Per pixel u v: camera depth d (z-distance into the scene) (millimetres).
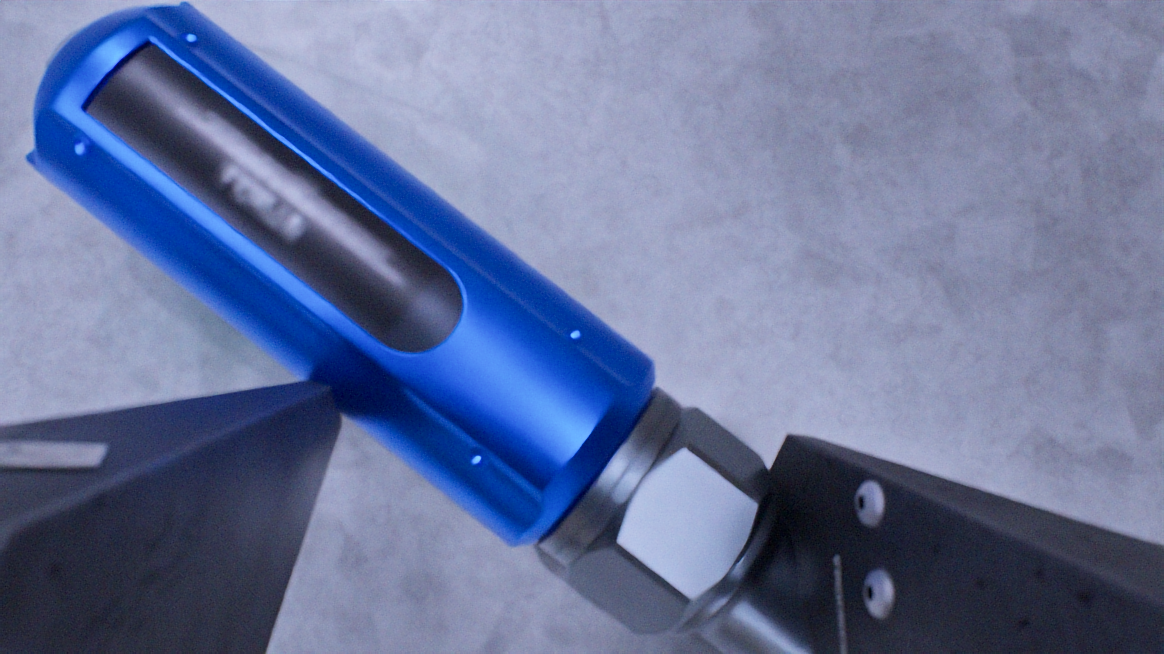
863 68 176
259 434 92
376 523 158
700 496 123
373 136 171
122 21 127
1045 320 169
